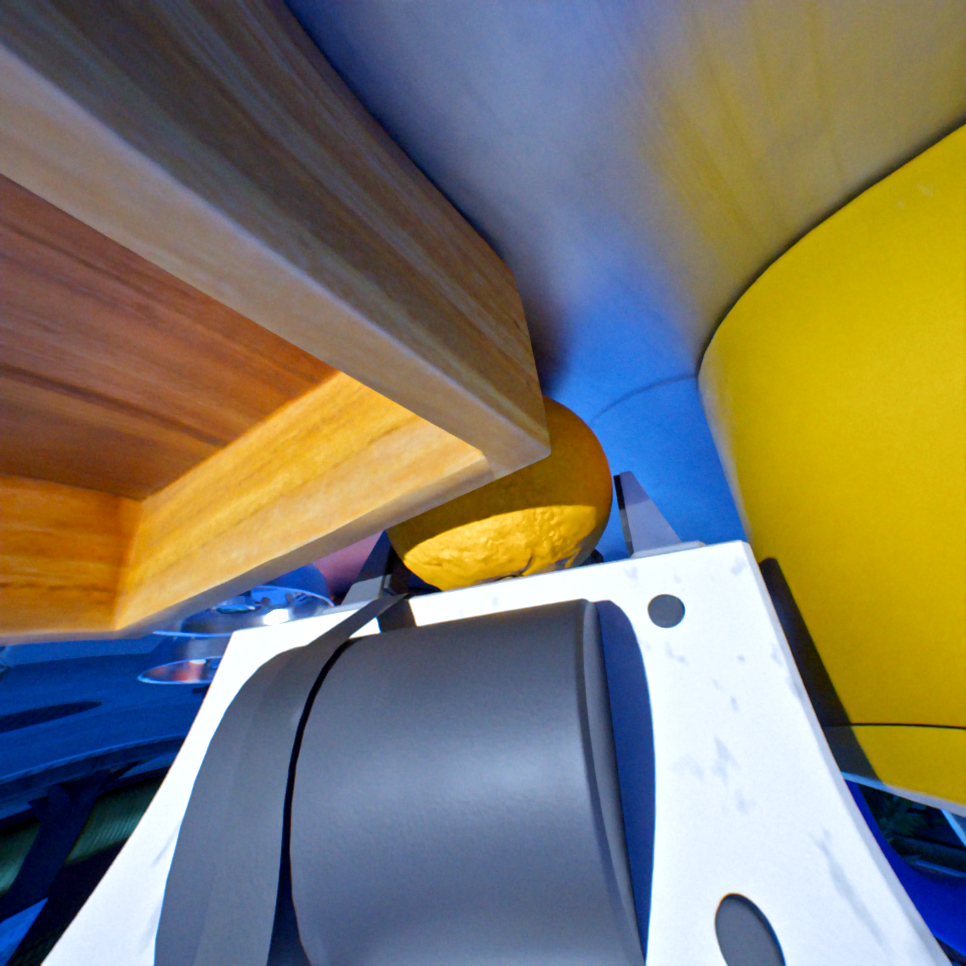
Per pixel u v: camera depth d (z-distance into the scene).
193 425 0.139
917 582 0.094
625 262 0.125
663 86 0.092
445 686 0.074
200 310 0.106
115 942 0.090
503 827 0.063
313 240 0.059
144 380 0.122
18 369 0.116
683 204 0.113
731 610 0.090
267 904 0.068
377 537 0.251
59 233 0.092
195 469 0.156
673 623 0.091
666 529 0.134
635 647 0.091
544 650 0.074
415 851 0.066
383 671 0.080
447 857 0.065
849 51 0.096
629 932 0.062
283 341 0.117
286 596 0.309
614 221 0.114
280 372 0.126
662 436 0.203
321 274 0.058
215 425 0.140
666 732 0.081
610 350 0.153
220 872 0.071
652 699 0.084
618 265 0.125
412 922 0.066
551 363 0.154
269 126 0.061
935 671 0.092
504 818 0.063
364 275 0.065
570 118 0.094
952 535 0.091
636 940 0.064
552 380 0.161
